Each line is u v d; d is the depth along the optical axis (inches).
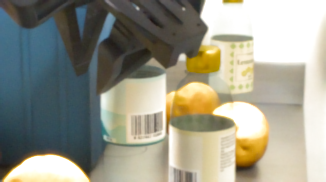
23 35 37.04
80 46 27.21
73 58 27.37
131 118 34.09
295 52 49.69
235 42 45.21
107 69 25.56
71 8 25.79
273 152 41.19
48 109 37.76
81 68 27.94
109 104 34.33
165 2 24.53
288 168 38.99
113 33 24.97
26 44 37.12
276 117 46.97
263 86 49.47
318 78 49.86
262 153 38.15
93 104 38.04
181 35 23.65
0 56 37.48
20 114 38.01
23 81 37.55
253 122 37.95
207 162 30.10
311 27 49.21
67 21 26.01
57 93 37.52
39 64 37.32
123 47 24.85
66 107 37.56
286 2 49.07
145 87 33.88
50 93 37.57
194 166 30.17
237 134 37.80
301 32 49.36
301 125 45.51
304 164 39.51
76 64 27.62
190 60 29.97
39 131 38.07
